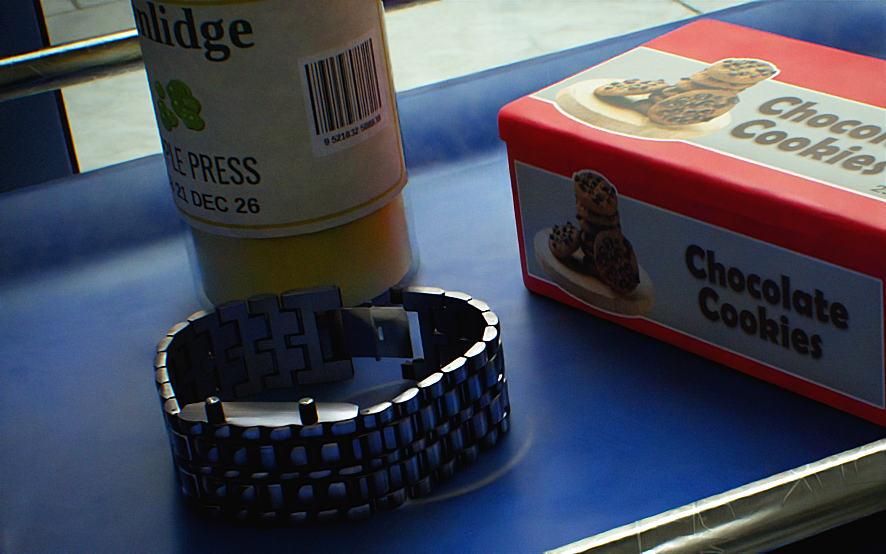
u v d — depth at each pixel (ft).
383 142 1.617
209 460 1.389
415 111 1.935
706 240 1.491
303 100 1.551
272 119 1.551
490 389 1.452
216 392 1.552
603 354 1.579
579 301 1.634
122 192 1.838
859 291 1.398
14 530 1.434
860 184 1.421
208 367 1.538
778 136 1.508
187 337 1.511
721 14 2.060
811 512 1.113
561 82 1.647
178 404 1.495
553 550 1.077
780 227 1.424
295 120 1.555
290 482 1.389
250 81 1.535
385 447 1.386
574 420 1.495
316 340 1.559
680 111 1.569
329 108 1.564
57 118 2.616
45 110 2.602
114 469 1.496
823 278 1.418
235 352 1.548
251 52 1.523
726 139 1.513
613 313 1.609
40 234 1.808
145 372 1.624
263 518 1.399
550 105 1.605
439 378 1.400
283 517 1.397
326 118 1.565
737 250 1.471
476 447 1.451
